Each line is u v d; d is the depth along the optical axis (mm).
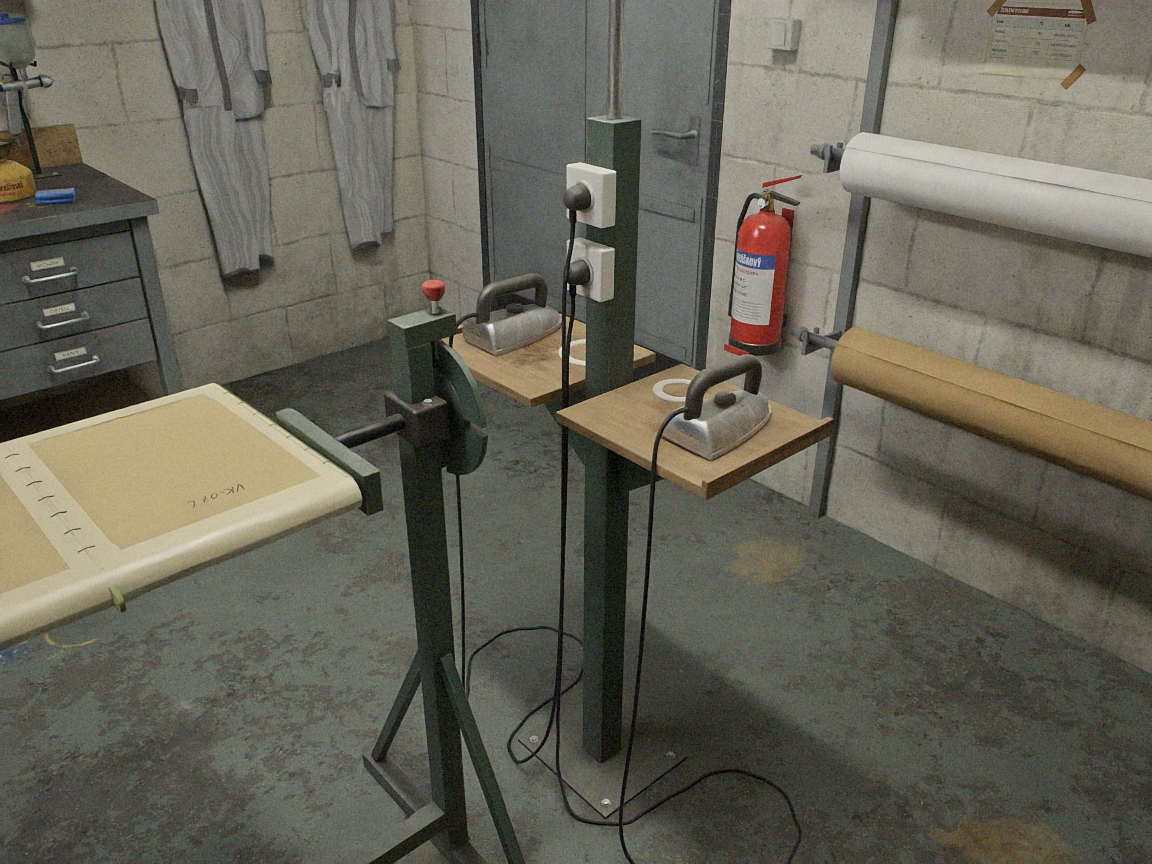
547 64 3221
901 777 2013
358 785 1987
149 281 2777
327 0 3380
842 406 2741
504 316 1785
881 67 2304
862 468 2756
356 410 3532
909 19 2250
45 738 2097
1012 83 2120
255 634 2409
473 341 1791
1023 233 2204
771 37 2491
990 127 2186
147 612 2485
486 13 3375
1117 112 1982
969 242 2307
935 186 2083
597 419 1535
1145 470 1930
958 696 2227
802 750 2078
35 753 2059
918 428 2574
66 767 2025
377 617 2471
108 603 1025
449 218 3949
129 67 3119
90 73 3050
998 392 2141
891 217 2442
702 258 2962
